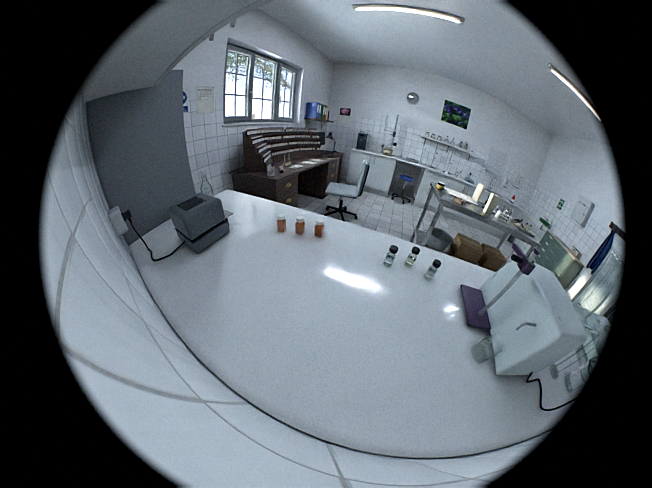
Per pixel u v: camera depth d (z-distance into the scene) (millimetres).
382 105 2871
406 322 337
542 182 1790
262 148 1670
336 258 496
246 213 655
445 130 2622
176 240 460
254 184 1665
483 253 1419
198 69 746
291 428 152
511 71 710
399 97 2632
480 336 286
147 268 332
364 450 123
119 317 64
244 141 1447
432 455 92
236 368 218
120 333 50
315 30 1303
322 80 2570
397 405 189
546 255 1369
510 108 1590
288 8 754
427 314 354
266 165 1661
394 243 589
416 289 420
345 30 1273
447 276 468
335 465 68
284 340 284
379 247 560
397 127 3028
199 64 719
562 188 1194
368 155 3106
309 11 848
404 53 1629
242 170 1745
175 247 432
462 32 608
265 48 1181
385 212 2871
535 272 210
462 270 496
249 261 443
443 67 1624
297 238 554
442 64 1541
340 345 289
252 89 1529
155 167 444
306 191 3038
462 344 277
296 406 184
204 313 289
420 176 3185
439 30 763
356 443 135
